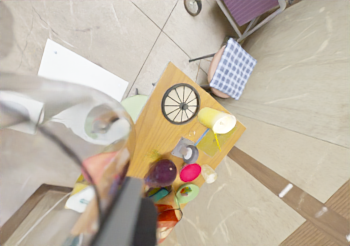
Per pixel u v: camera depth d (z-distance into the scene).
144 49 0.733
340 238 0.246
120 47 0.687
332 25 0.443
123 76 0.756
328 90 0.380
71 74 0.651
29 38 0.542
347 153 0.293
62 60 0.612
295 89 0.471
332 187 0.291
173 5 0.686
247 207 0.436
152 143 0.412
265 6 0.502
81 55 0.641
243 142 0.569
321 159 0.330
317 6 0.528
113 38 0.658
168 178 0.320
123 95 0.803
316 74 0.429
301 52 0.511
